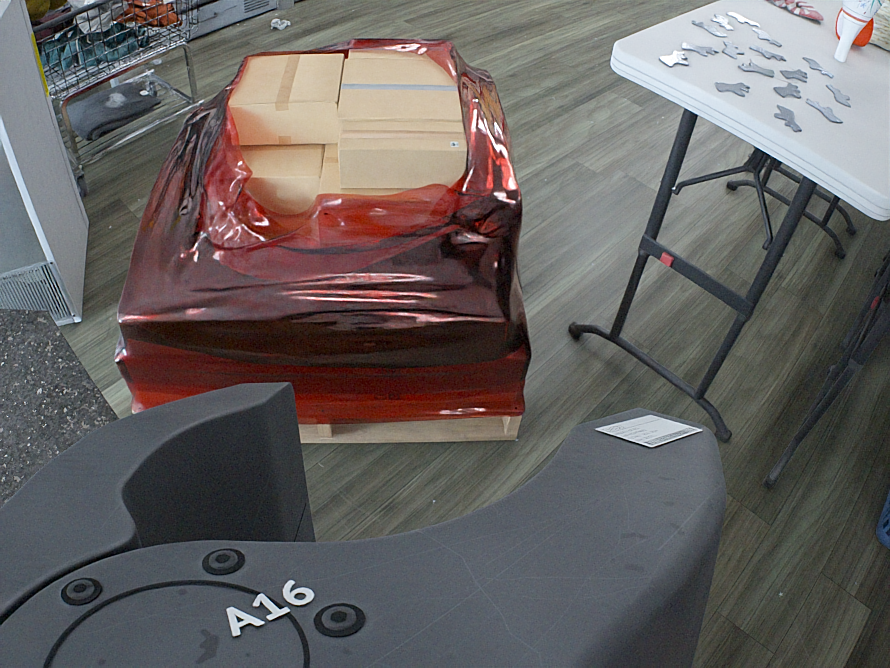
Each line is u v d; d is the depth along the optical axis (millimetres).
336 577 64
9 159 1289
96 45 1892
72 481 82
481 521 74
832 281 2072
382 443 1561
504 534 71
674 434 107
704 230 2184
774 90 1139
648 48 1190
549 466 88
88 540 68
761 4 1500
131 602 58
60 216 1645
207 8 2855
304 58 1554
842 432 1653
